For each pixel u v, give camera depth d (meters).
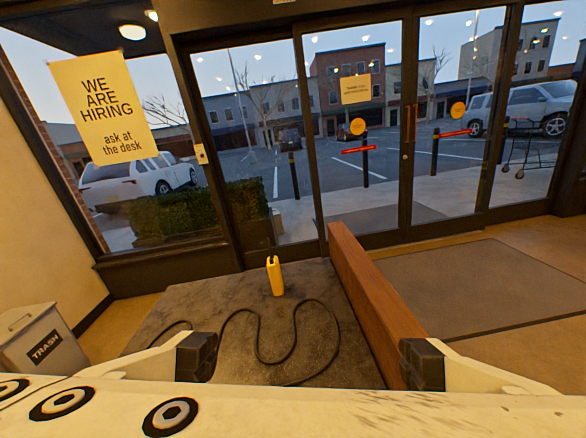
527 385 0.057
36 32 2.019
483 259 2.008
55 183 1.892
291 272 0.776
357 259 0.547
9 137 1.638
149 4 1.919
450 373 0.072
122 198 5.365
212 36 1.662
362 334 0.507
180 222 2.468
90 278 2.092
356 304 0.539
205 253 2.209
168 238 2.451
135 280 2.248
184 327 0.611
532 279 1.700
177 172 7.183
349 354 0.468
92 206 5.354
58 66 1.627
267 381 0.442
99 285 2.173
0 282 1.449
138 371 0.067
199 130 1.813
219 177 2.071
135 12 1.993
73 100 1.713
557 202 2.474
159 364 0.072
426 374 0.074
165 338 0.585
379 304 0.404
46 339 1.263
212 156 1.997
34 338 1.207
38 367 1.204
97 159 1.884
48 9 1.482
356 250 0.587
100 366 0.062
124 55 2.779
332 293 0.647
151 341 0.572
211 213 2.446
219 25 1.538
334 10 1.576
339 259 0.658
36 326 1.224
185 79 1.697
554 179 2.420
